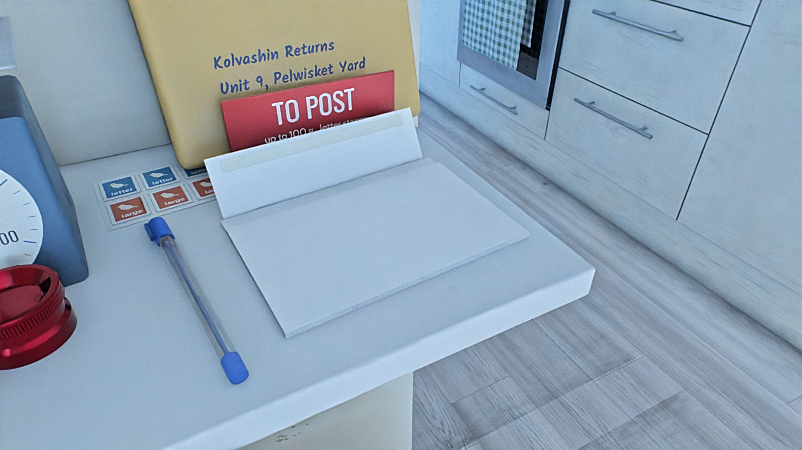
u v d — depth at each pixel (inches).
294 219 13.69
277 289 11.67
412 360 10.90
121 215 14.09
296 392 9.76
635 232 71.90
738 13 52.67
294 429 28.44
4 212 11.08
